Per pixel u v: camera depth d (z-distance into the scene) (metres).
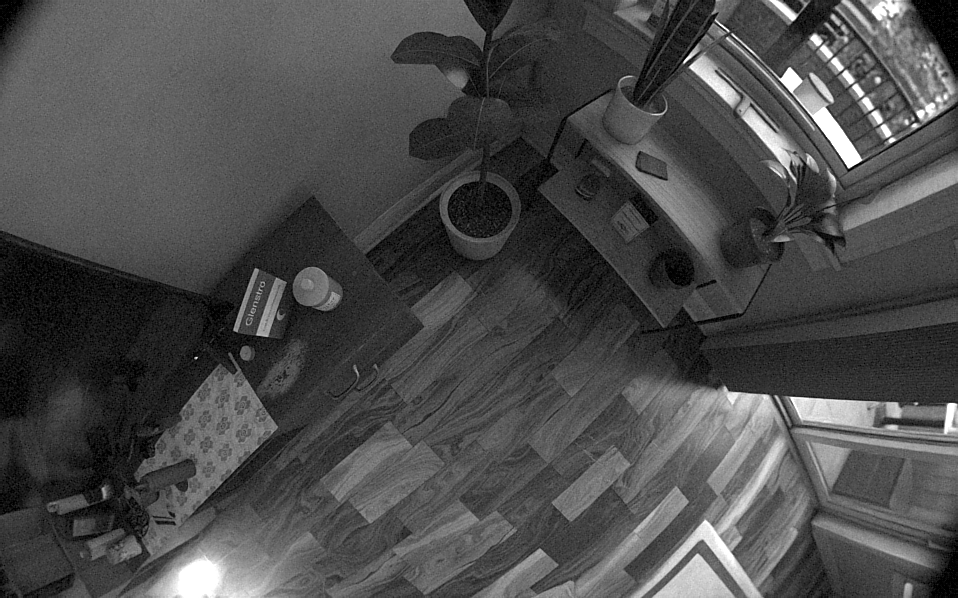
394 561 1.123
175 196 0.473
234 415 0.655
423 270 1.306
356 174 0.899
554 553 1.129
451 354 1.257
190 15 0.236
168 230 0.513
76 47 0.125
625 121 0.665
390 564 1.120
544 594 1.089
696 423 1.207
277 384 0.669
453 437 1.209
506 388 1.238
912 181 0.233
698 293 1.168
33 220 0.211
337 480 1.177
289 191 0.745
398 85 0.702
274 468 1.178
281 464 1.182
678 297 1.089
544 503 1.166
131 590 0.702
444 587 1.104
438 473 1.187
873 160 0.336
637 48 0.632
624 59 0.705
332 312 0.694
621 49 0.674
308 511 1.152
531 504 1.166
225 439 0.645
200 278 0.701
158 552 0.649
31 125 0.130
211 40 0.298
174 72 0.291
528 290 1.295
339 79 0.566
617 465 1.187
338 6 0.404
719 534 1.113
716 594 1.046
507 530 1.149
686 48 0.416
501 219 1.085
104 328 0.335
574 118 0.754
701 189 0.728
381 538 1.140
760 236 0.597
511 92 0.654
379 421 1.217
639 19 0.573
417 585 1.104
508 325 1.274
